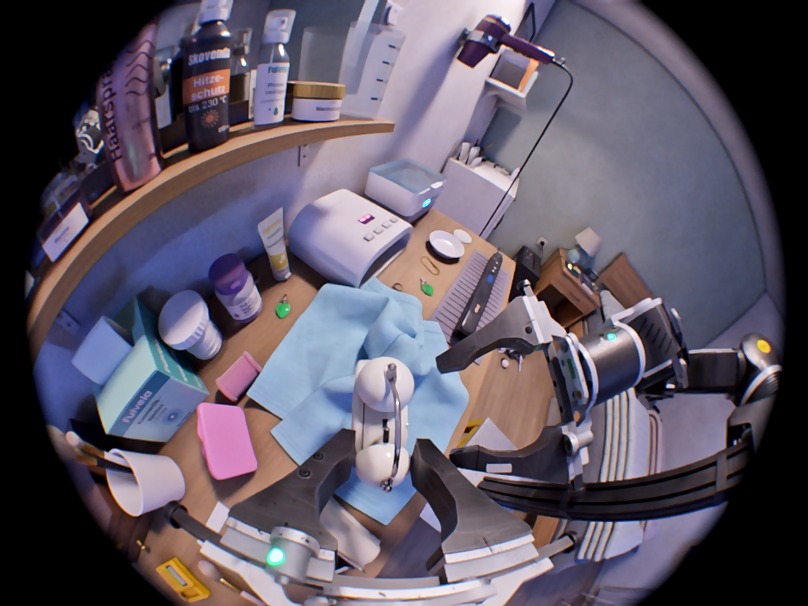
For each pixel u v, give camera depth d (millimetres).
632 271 1087
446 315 379
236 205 232
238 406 200
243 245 291
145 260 127
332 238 309
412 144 561
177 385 129
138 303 114
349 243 307
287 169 276
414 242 475
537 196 1293
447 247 495
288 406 223
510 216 1517
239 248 286
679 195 517
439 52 286
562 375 122
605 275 1270
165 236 145
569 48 394
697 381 91
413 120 465
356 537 130
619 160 745
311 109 155
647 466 475
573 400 114
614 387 91
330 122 182
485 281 415
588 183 1000
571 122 795
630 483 118
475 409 1067
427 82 366
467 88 527
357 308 307
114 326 71
